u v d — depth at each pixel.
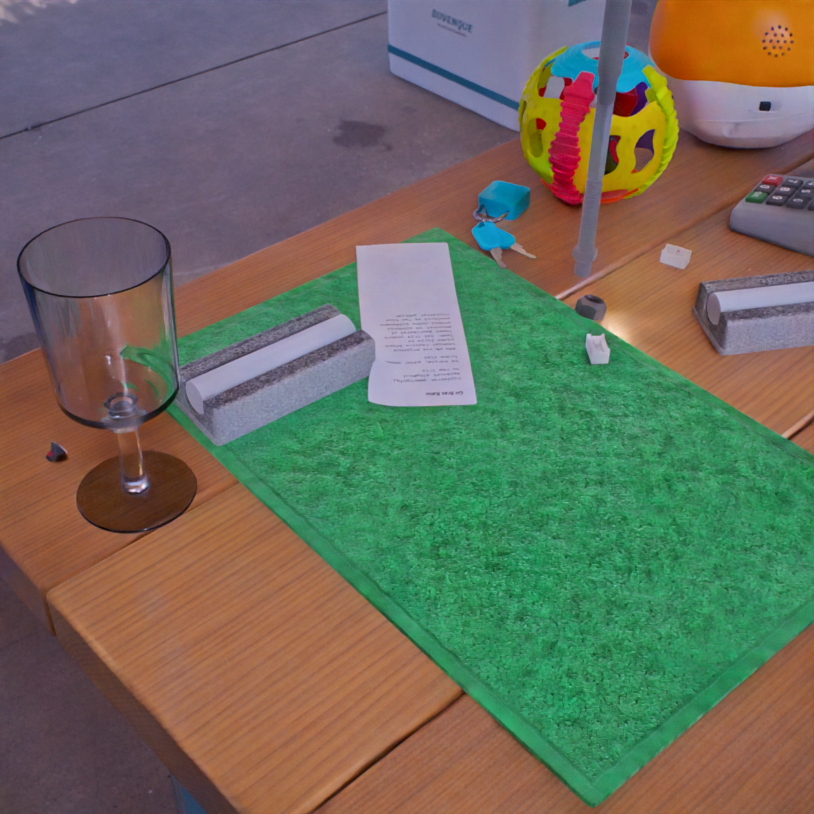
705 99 0.969
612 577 0.642
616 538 0.666
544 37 2.926
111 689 0.613
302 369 0.736
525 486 0.698
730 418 0.750
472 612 0.622
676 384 0.776
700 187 0.991
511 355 0.796
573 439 0.731
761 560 0.654
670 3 0.978
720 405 0.760
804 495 0.695
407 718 0.574
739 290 0.814
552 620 0.618
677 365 0.799
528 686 0.585
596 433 0.736
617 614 0.622
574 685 0.586
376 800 0.539
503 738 0.566
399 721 0.573
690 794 0.544
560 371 0.783
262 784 0.544
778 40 0.930
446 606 0.624
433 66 3.209
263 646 0.606
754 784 0.549
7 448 0.720
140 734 0.608
